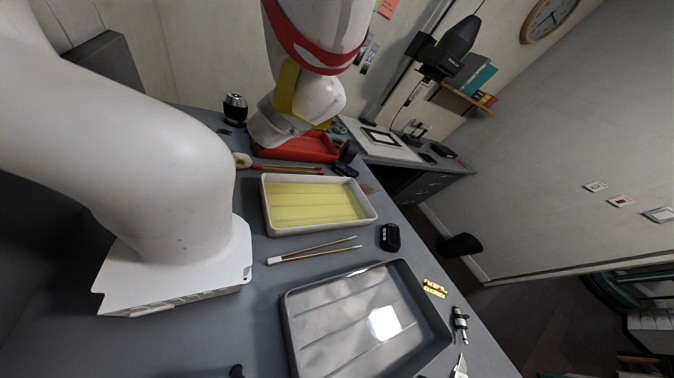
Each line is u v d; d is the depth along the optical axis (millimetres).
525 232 1436
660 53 975
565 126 1254
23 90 71
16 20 95
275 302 267
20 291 176
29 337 171
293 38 156
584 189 1193
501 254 1566
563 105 1260
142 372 181
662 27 969
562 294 2103
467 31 736
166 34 709
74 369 168
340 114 1281
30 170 77
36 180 83
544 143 1339
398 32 939
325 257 351
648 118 1007
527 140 1414
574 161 1225
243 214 347
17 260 175
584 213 1196
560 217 1283
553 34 1220
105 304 159
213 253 207
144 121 83
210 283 198
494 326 1395
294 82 215
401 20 897
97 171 79
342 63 179
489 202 1629
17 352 163
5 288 165
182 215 117
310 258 337
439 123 1699
